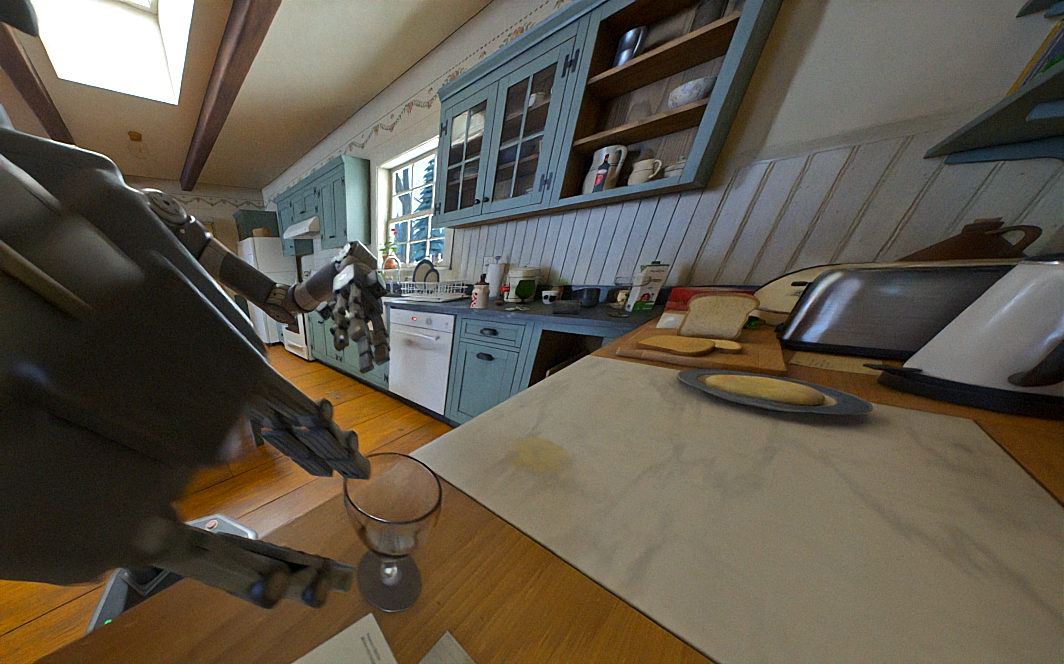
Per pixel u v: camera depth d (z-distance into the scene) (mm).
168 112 2523
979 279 521
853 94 920
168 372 51
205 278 83
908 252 914
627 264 1447
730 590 216
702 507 286
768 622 196
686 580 224
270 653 195
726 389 481
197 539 79
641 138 1259
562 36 1218
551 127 1327
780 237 1089
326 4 1585
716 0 955
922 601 203
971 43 783
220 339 61
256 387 69
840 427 397
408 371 2200
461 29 1789
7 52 1614
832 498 288
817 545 244
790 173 1040
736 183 1136
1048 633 183
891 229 926
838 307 634
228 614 219
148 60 2237
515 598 218
